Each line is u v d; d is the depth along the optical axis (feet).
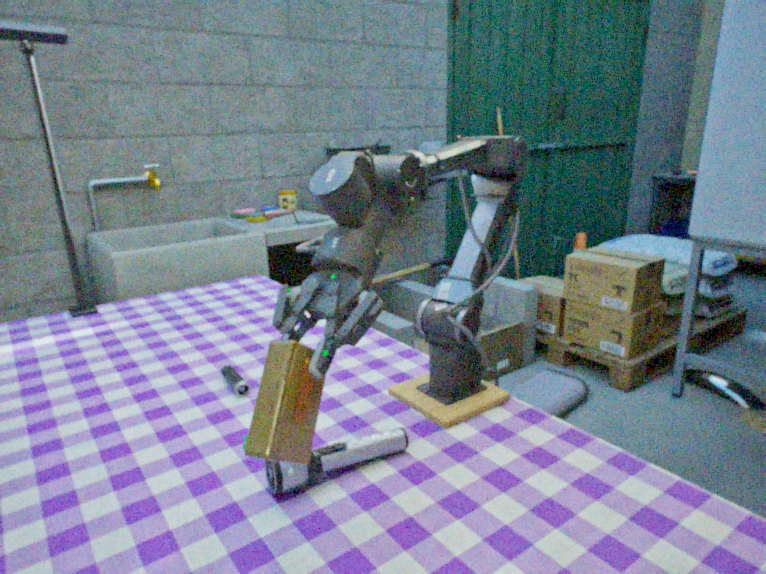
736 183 6.761
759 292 12.570
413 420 2.725
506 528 1.989
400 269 10.196
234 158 7.861
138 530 2.043
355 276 1.983
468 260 2.822
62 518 2.123
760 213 6.615
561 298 8.925
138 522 2.084
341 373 3.269
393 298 9.479
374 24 8.707
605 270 8.172
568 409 7.616
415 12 9.111
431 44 9.445
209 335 3.945
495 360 8.617
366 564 1.846
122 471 2.399
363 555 1.885
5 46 6.091
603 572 1.789
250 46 7.645
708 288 9.543
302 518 2.071
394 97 9.242
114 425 2.776
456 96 10.054
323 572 1.820
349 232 2.013
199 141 7.522
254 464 2.412
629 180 14.096
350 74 8.658
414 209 10.064
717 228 7.029
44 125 4.069
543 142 11.949
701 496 2.131
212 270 6.350
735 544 1.894
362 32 8.620
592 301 8.453
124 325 4.208
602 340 8.453
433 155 2.392
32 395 3.129
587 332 8.641
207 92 7.441
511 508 2.089
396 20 8.929
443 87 9.820
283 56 7.948
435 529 1.993
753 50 6.359
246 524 2.051
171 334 3.990
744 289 12.816
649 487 2.188
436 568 1.821
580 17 11.722
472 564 1.833
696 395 8.064
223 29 7.378
